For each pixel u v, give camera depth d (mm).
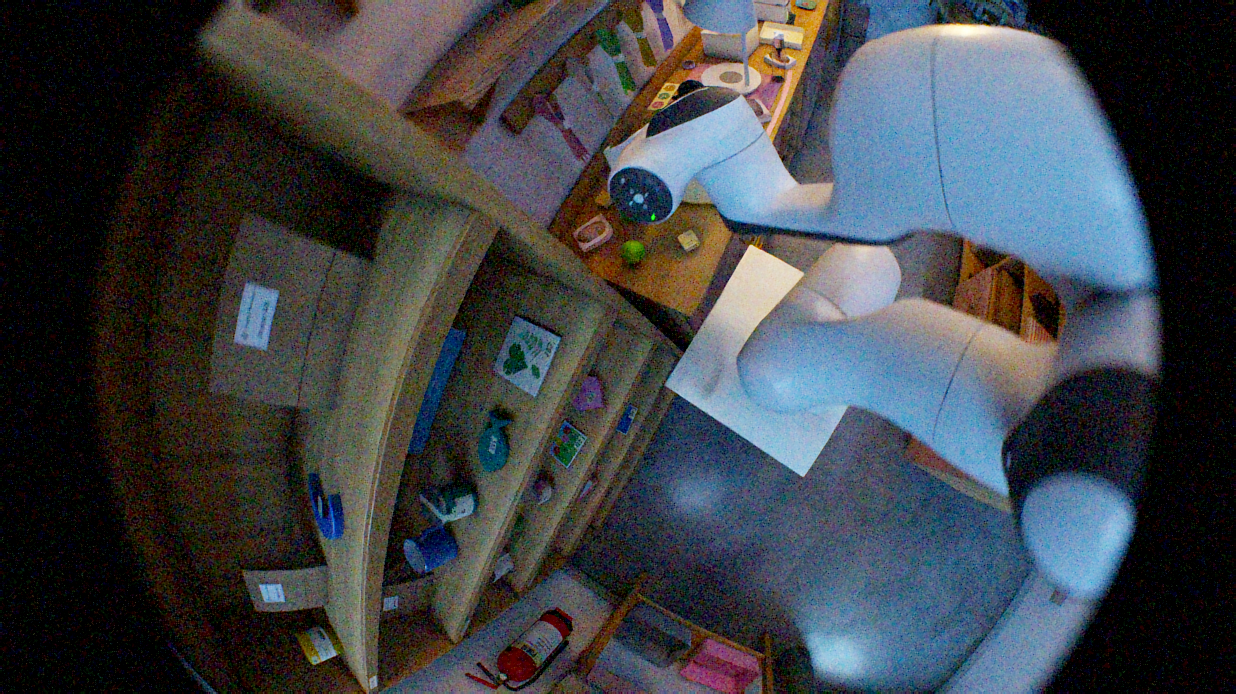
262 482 290
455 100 241
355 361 257
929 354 156
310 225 278
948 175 67
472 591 524
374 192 306
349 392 256
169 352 113
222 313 133
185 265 116
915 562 987
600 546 1575
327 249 215
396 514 628
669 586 1421
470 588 527
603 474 1150
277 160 188
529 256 369
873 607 1018
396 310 236
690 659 1038
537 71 466
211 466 189
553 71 482
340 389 266
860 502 1180
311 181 249
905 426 187
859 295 271
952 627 736
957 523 927
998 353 107
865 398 225
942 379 143
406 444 247
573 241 802
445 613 547
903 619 917
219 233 153
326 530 243
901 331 184
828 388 260
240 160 138
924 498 1046
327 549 272
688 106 237
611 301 478
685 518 1458
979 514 871
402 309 233
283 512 335
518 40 238
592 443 819
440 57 308
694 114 237
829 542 1198
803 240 1437
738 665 932
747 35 620
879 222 141
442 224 230
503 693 652
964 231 82
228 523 209
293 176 221
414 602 522
